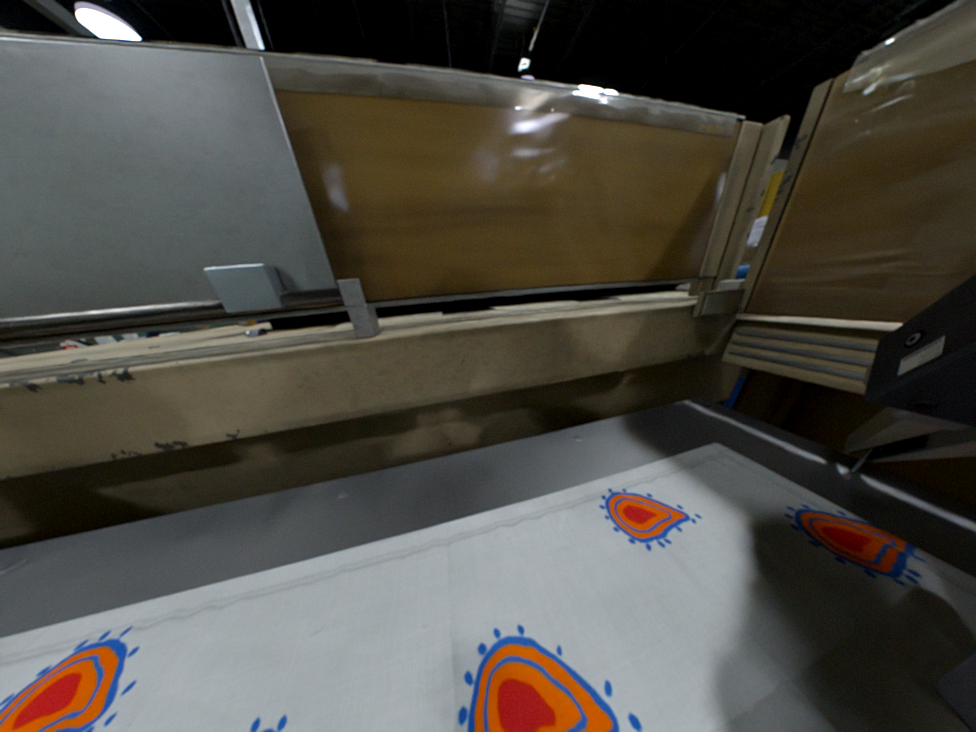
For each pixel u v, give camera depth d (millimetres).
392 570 103
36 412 106
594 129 142
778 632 73
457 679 71
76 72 77
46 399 105
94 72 78
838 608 77
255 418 135
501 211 149
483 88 120
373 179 126
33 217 88
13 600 98
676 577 91
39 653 80
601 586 91
